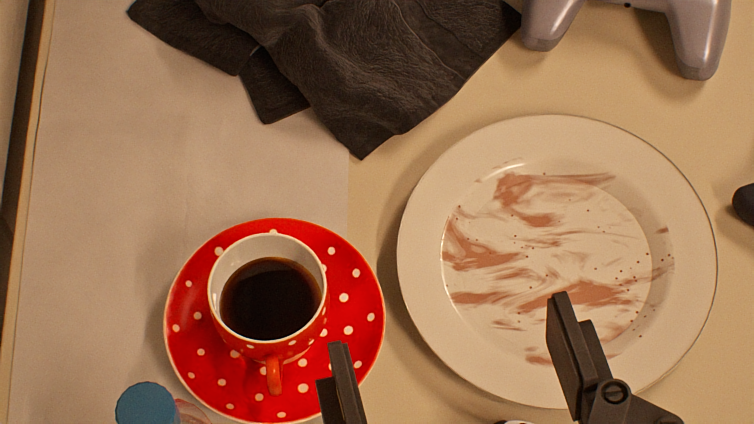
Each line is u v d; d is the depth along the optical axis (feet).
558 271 3.550
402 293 3.476
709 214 3.623
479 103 3.769
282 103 3.757
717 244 3.588
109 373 3.477
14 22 3.879
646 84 3.783
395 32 3.777
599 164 3.630
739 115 3.739
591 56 3.821
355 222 3.634
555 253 3.570
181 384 3.453
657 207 3.574
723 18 3.700
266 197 3.665
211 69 3.813
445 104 3.769
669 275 3.503
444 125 3.744
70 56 3.851
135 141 3.731
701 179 3.664
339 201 3.656
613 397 1.684
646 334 3.436
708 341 3.482
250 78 3.791
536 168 3.648
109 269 3.591
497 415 3.417
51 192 3.683
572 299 3.518
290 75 3.701
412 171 3.690
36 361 3.493
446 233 3.561
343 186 3.671
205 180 3.682
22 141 3.975
